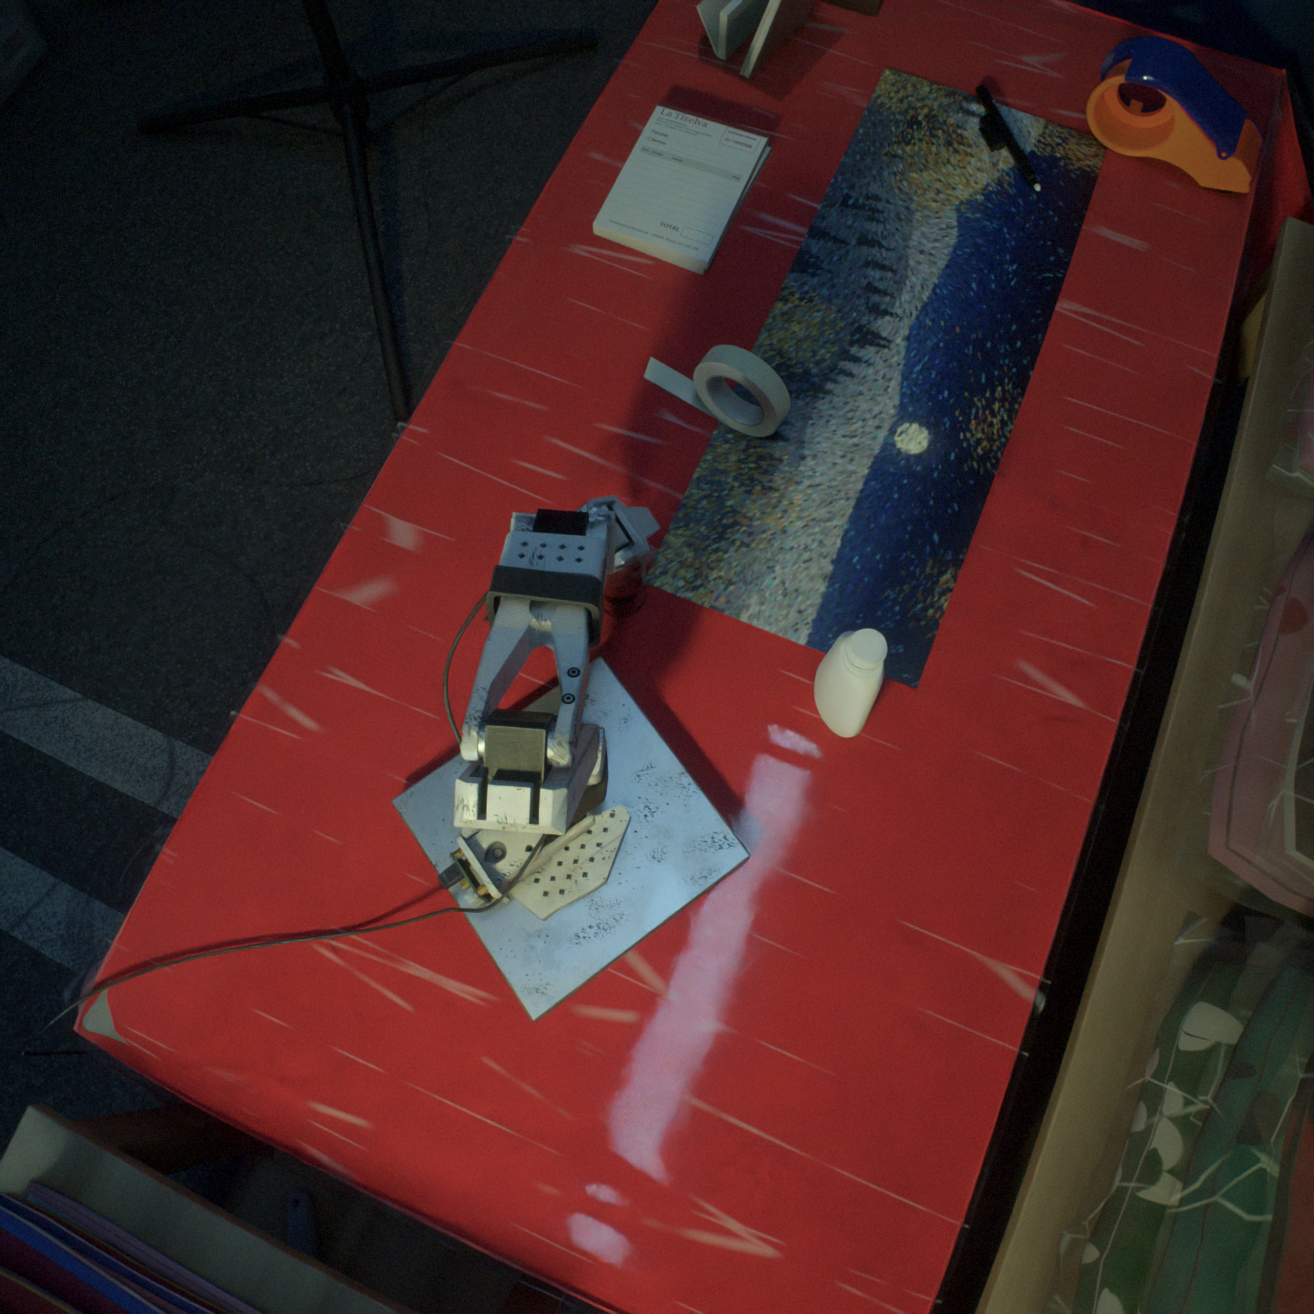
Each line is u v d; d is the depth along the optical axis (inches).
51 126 75.28
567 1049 26.55
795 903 27.57
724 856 27.28
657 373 32.84
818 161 35.57
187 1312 22.45
